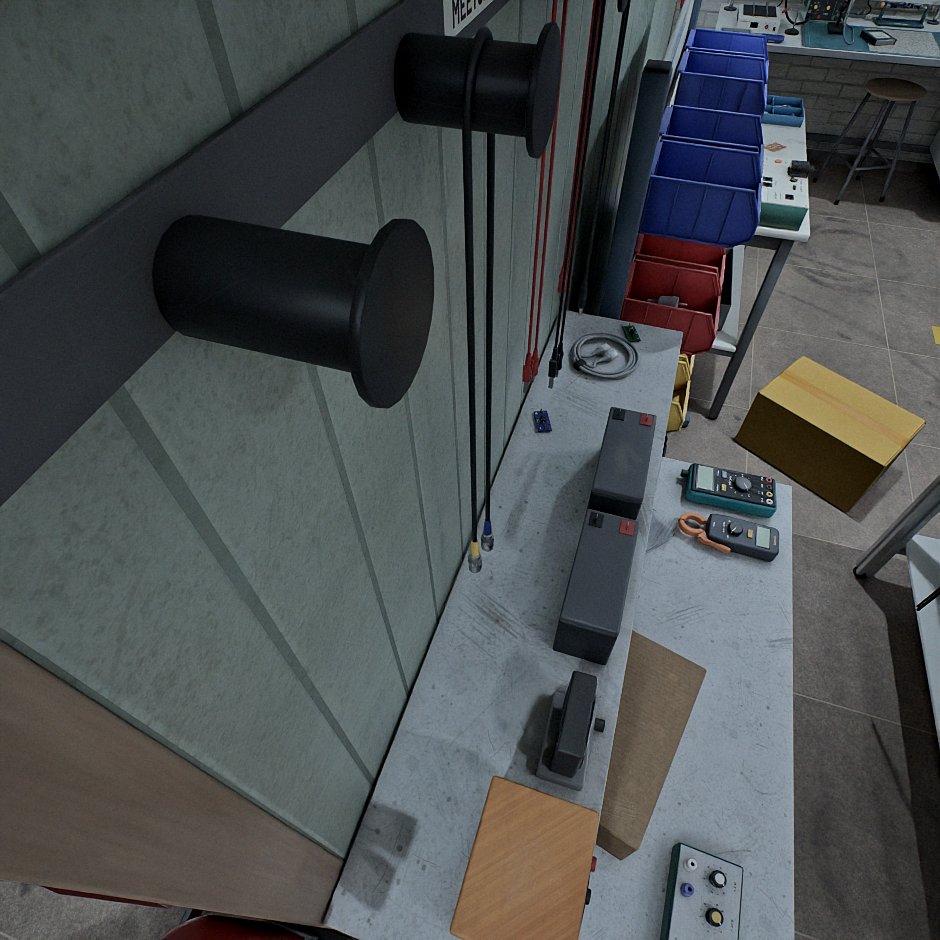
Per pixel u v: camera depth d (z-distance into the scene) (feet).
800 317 9.657
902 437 6.780
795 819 5.233
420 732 2.166
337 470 1.193
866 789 5.375
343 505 1.262
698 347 3.981
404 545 1.762
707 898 2.637
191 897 1.022
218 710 0.976
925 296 9.978
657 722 2.867
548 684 2.270
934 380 8.703
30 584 0.583
